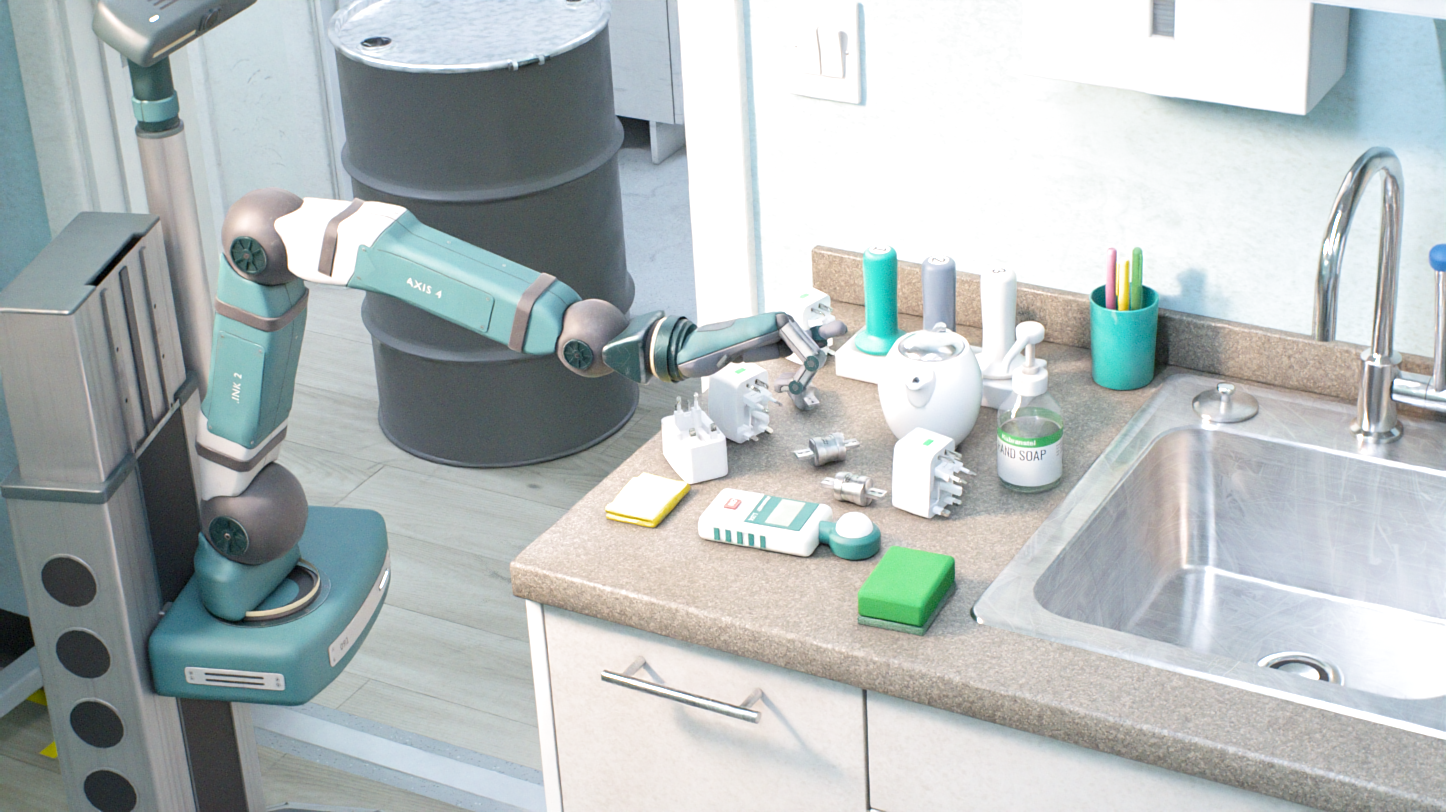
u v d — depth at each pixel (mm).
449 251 2667
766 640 2491
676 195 5640
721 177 3080
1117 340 2819
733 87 3015
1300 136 2718
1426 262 2711
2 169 3700
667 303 5193
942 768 2478
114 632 2879
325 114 5158
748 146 3057
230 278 2740
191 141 3773
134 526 2876
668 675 2600
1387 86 2648
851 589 2538
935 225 2983
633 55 5690
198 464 3037
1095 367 2857
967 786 2473
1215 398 2802
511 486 4605
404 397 4675
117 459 2838
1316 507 2743
